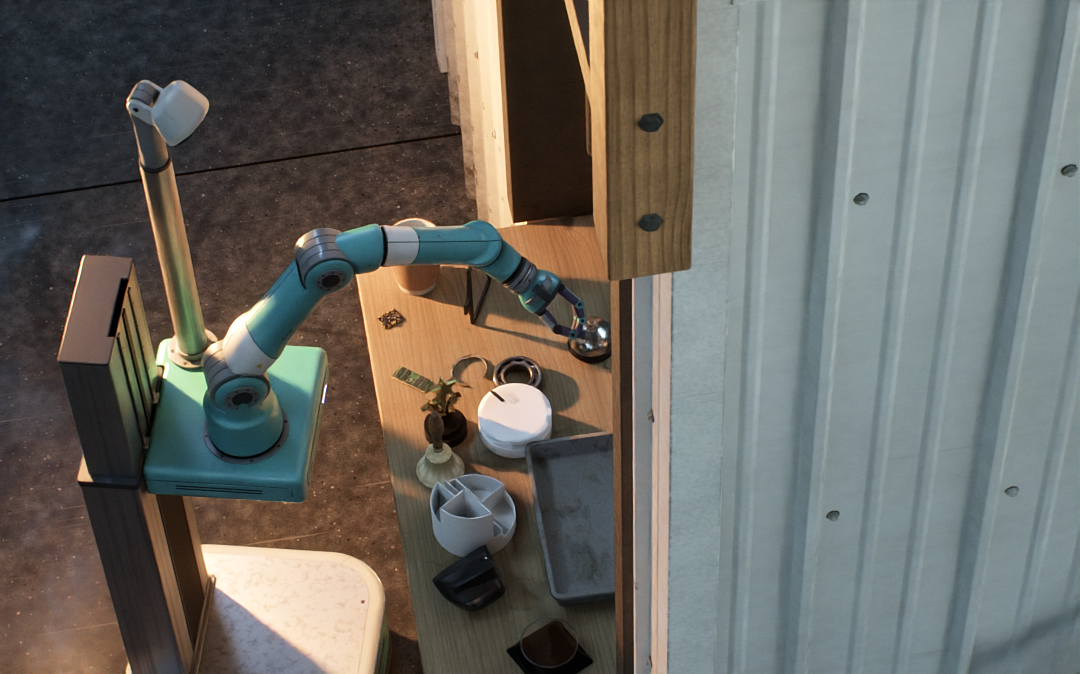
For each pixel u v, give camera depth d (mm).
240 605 5550
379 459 6054
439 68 6722
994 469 3519
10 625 5829
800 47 2887
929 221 3144
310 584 5575
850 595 3732
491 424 4855
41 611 5848
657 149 2807
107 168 6577
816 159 3029
